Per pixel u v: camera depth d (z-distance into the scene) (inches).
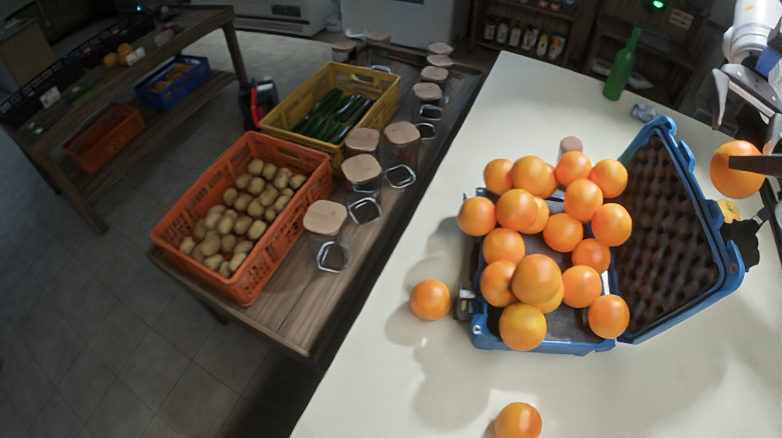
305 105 58.64
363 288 39.91
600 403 21.39
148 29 79.41
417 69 70.50
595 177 24.16
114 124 83.77
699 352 22.91
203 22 75.88
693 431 18.94
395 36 120.05
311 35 128.10
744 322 24.05
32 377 47.22
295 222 42.32
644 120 42.86
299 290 39.71
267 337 36.17
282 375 53.73
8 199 77.73
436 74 53.98
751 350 22.22
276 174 48.40
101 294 60.70
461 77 68.84
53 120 53.82
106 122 81.18
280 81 108.87
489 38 116.86
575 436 20.10
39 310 56.62
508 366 23.61
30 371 47.88
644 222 21.73
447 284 27.84
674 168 19.52
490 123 40.86
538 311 19.96
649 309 19.23
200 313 59.85
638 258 21.92
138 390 49.64
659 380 21.92
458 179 34.99
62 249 67.14
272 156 50.24
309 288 39.91
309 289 39.83
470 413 21.62
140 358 53.35
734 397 19.92
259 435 47.35
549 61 111.71
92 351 52.88
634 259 22.17
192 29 73.82
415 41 118.33
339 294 39.52
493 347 23.77
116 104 81.87
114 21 175.60
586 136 40.08
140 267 65.33
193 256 39.66
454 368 23.65
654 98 98.85
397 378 23.23
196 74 94.34
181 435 45.92
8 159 90.71
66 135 53.90
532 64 51.15
